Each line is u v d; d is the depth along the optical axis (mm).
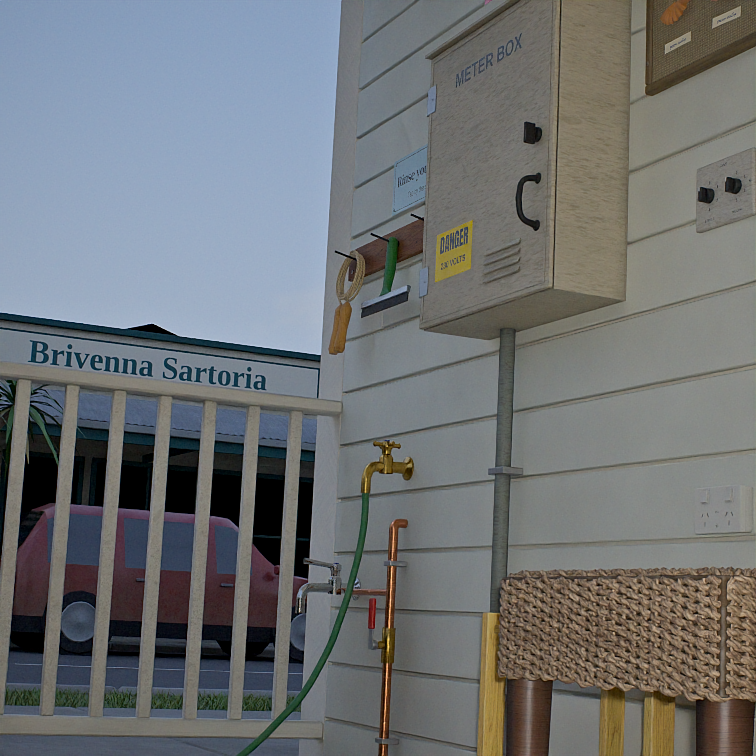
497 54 2868
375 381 3604
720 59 2473
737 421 2352
